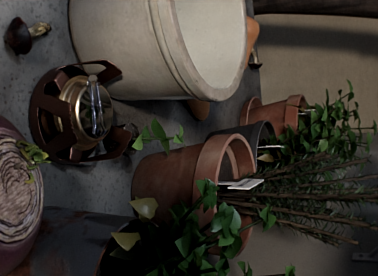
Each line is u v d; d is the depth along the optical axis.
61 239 0.309
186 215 0.272
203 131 0.709
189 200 0.446
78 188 0.428
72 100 0.359
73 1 0.402
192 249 0.244
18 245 0.234
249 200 0.495
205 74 0.499
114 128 0.425
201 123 0.703
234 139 0.498
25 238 0.240
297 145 0.655
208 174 0.431
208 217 0.426
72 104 0.357
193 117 0.676
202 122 0.706
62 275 0.286
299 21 1.636
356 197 0.355
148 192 0.491
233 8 0.505
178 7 0.542
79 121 0.357
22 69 0.359
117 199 0.489
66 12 0.411
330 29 1.570
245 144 0.512
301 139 0.655
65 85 0.365
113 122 0.485
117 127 0.423
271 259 0.609
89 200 0.443
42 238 0.318
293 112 0.801
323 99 1.644
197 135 0.688
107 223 0.312
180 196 0.455
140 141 0.446
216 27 0.520
